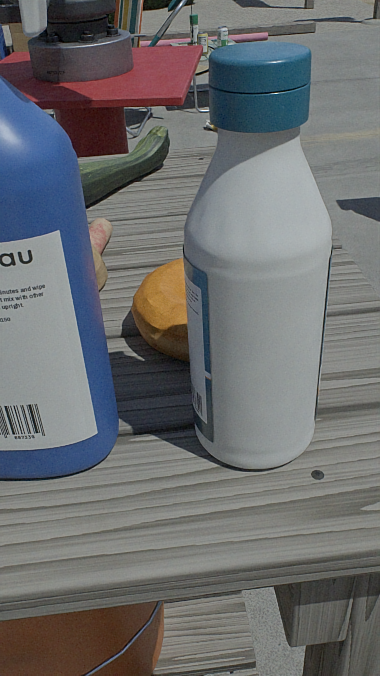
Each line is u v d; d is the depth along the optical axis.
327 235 0.248
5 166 0.218
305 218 0.238
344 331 0.402
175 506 0.292
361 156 2.945
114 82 0.830
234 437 0.294
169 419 0.342
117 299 0.450
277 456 0.300
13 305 0.247
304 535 0.275
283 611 0.345
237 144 0.228
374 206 2.468
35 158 0.222
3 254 0.234
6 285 0.241
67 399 0.280
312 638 0.339
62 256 0.244
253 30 5.613
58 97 0.778
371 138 3.154
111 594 0.267
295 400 0.283
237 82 0.213
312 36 5.539
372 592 0.318
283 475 0.304
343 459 0.311
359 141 3.125
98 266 0.449
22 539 0.281
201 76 4.483
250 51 0.220
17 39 5.133
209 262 0.246
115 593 0.267
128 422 0.341
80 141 0.912
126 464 0.316
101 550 0.274
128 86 0.807
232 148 0.231
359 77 4.214
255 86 0.211
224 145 0.234
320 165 2.875
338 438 0.323
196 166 0.669
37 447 0.293
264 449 0.296
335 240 0.508
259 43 0.232
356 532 0.275
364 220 2.367
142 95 0.765
